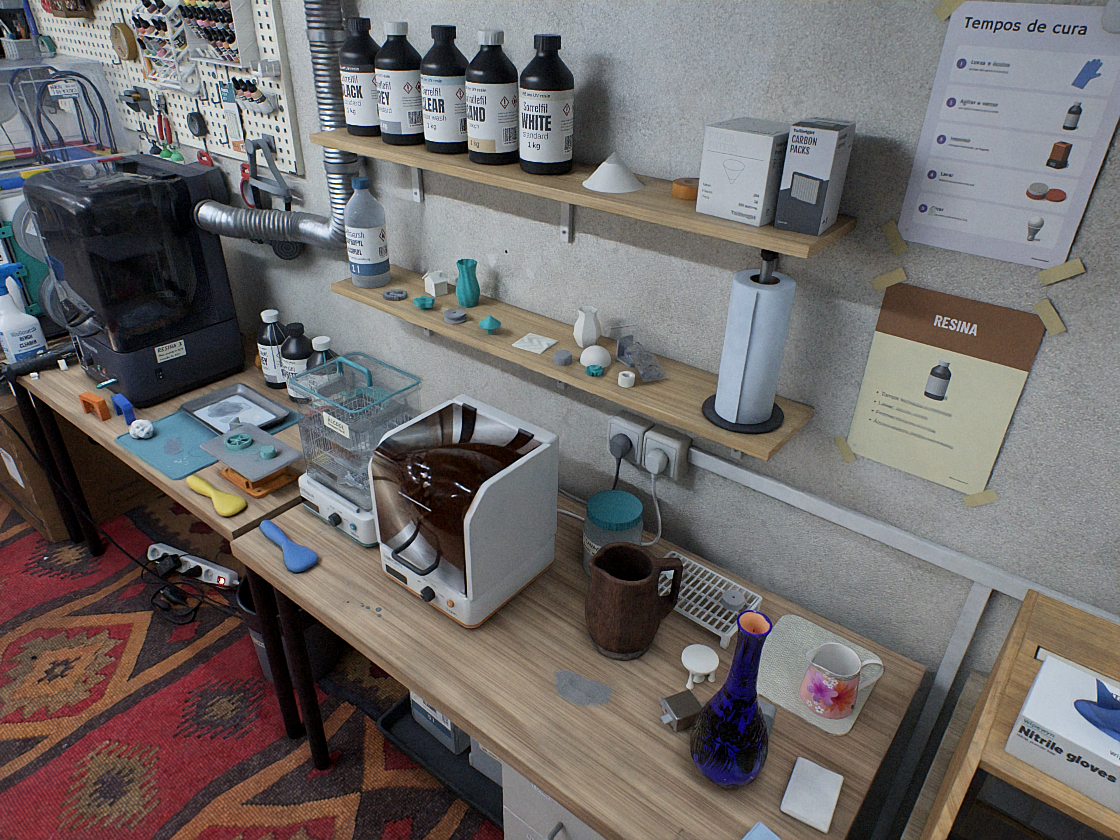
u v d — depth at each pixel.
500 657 1.303
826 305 1.194
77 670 2.165
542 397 1.686
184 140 2.162
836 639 1.349
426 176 1.639
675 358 1.417
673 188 1.182
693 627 1.372
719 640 1.346
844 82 1.051
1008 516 1.146
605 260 1.428
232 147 2.023
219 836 1.767
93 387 2.078
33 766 1.909
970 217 1.016
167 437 1.868
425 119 1.391
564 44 1.301
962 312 1.069
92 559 2.561
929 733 1.374
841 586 1.386
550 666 1.289
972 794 0.978
